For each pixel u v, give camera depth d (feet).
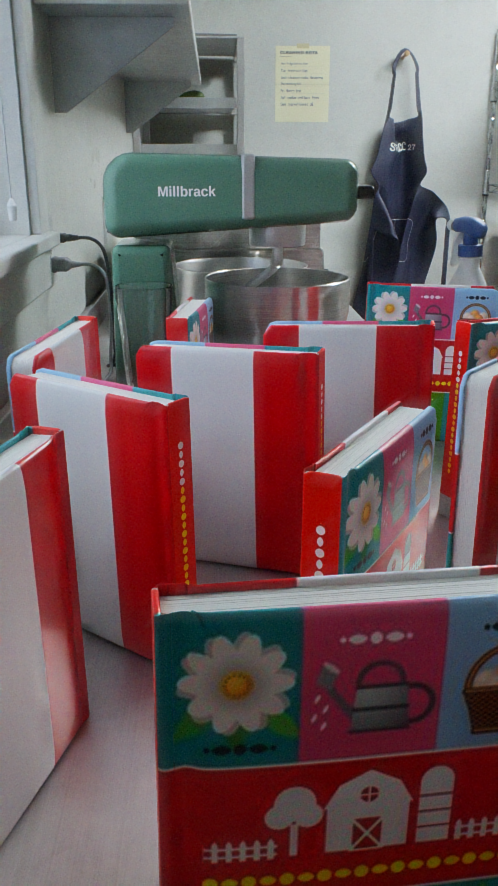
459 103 10.902
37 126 3.978
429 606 0.986
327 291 3.638
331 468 1.424
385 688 1.009
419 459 1.704
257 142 10.949
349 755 1.035
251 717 0.996
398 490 1.598
